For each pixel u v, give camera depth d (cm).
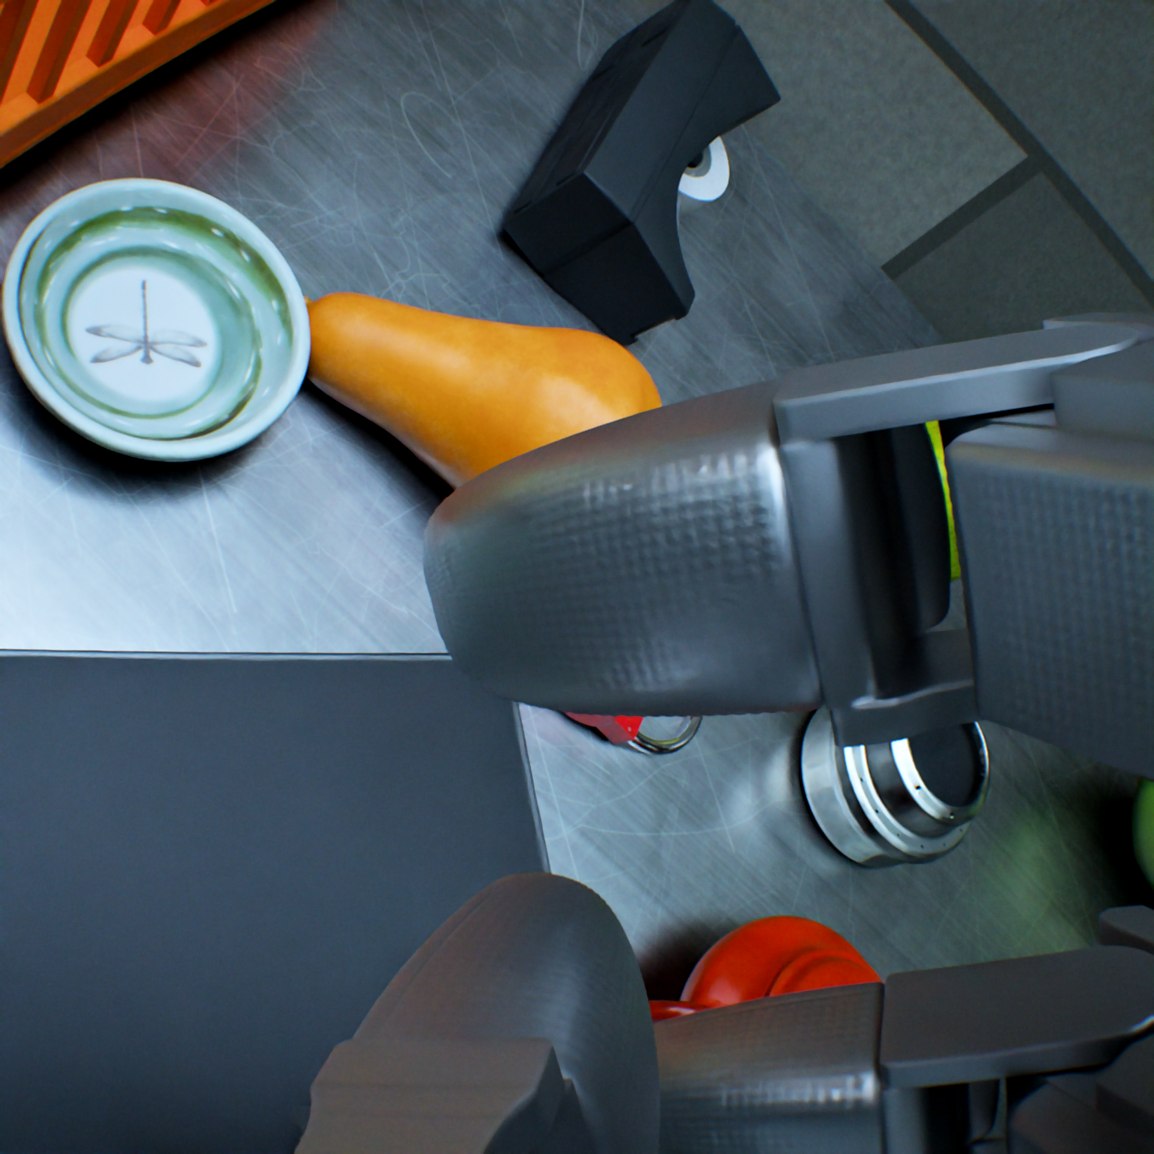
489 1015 7.5
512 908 8.9
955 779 44.2
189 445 33.3
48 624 31.4
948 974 10.9
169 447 32.9
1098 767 54.8
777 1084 10.5
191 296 36.9
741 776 42.5
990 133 54.6
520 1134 6.3
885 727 9.0
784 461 8.6
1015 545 7.4
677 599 9.0
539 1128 6.4
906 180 58.4
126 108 39.2
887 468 9.6
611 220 43.5
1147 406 6.8
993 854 48.3
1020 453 7.3
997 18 50.7
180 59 41.4
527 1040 6.9
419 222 44.5
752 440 8.8
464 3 51.4
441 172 46.2
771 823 42.4
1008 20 50.5
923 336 60.3
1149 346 7.7
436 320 37.6
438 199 45.5
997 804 49.6
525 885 9.4
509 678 10.0
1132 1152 8.3
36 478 32.7
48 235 33.6
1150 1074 8.7
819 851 43.1
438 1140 6.1
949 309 61.7
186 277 37.0
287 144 42.6
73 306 34.4
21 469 32.6
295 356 36.4
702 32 49.0
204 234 37.2
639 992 8.8
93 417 33.0
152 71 39.1
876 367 9.1
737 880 40.6
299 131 43.1
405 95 46.9
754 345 52.3
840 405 8.4
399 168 45.1
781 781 43.4
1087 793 53.5
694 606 9.0
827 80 57.0
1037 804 51.1
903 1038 10.2
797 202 58.9
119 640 32.4
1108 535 6.6
